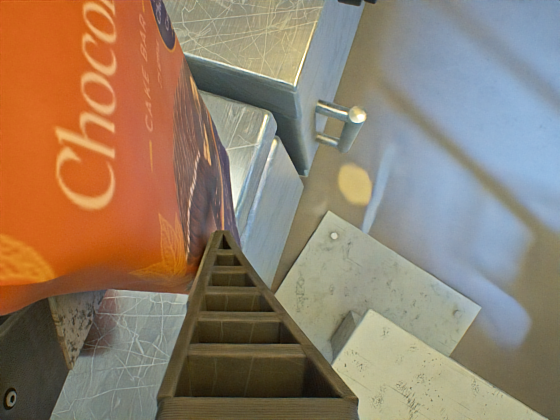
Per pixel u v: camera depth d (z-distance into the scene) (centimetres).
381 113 116.1
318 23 28.0
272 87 29.6
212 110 27.4
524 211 112.4
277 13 28.1
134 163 6.0
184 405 5.3
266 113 27.2
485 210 113.3
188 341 6.6
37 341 7.5
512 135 112.9
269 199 40.3
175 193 8.1
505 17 113.2
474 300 113.4
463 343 113.5
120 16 6.2
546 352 111.4
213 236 11.1
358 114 49.3
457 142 114.2
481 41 113.8
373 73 116.3
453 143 114.3
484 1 113.8
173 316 27.5
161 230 7.0
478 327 113.2
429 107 114.9
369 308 45.6
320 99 51.2
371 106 116.3
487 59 113.6
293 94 29.7
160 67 8.3
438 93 114.7
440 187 114.5
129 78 6.2
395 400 45.0
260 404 5.3
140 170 6.2
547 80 112.1
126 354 27.7
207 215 12.0
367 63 116.5
